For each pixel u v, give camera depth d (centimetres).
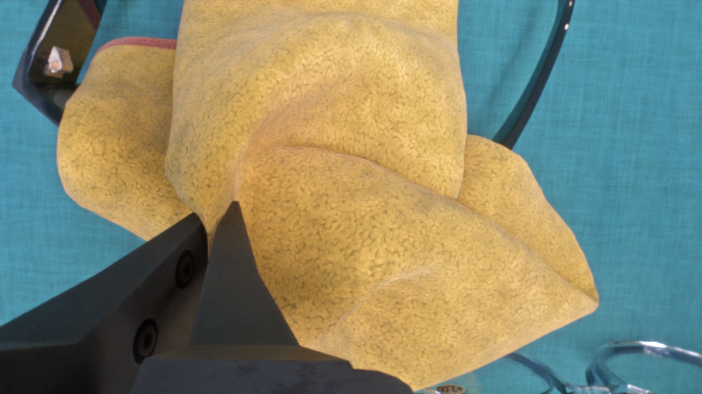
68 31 15.2
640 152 20.2
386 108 15.1
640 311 21.1
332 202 13.1
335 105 15.0
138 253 9.8
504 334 14.7
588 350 21.3
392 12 18.2
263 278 12.8
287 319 12.5
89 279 8.9
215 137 11.5
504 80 19.5
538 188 16.7
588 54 19.5
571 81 19.6
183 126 12.8
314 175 13.6
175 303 10.2
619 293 21.0
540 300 14.6
